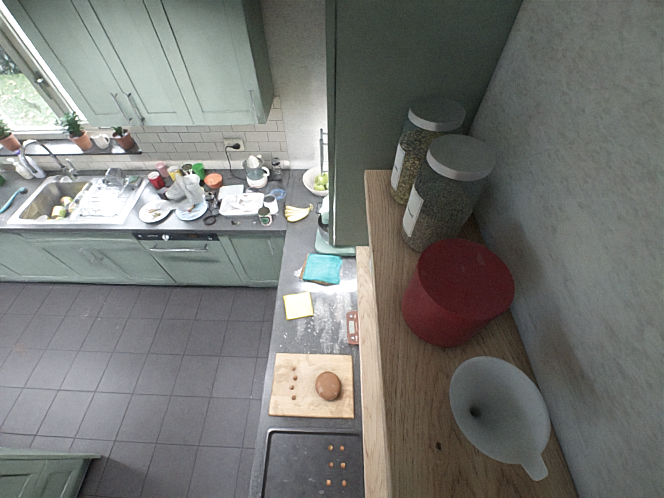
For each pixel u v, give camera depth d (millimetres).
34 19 1136
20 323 2399
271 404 1176
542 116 408
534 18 422
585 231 335
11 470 1293
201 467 1790
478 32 485
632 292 279
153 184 1984
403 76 548
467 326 369
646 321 265
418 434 376
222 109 1442
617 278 295
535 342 418
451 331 390
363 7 463
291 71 1575
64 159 2100
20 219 1878
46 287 2611
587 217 332
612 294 300
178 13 1117
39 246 2036
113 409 1995
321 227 1649
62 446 1863
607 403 302
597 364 316
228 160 2024
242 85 1343
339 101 593
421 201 463
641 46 269
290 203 1908
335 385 1177
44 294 2566
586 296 332
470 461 357
